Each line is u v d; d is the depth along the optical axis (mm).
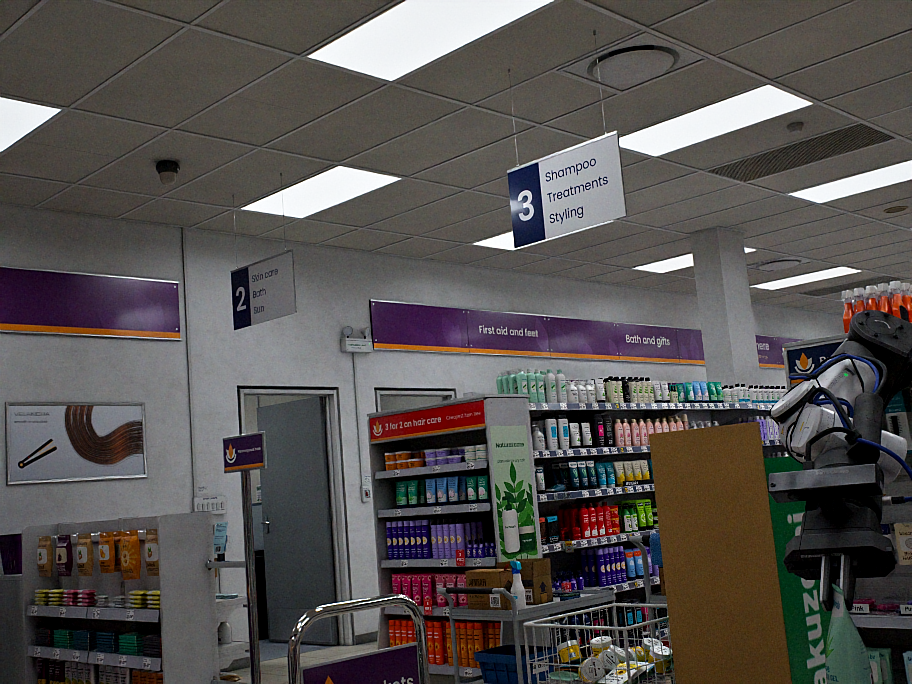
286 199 7530
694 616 3001
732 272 9553
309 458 8930
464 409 6022
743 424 2919
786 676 2797
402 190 7567
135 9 4532
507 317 10490
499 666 5289
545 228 5280
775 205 8900
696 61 5616
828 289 13483
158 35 4812
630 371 11838
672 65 5652
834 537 1240
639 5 4909
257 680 3925
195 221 7936
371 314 9234
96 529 4800
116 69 5139
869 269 12277
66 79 5209
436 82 5625
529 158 7065
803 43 5516
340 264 9101
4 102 5414
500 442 5932
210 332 8078
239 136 6201
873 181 8359
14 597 6283
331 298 8970
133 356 7595
